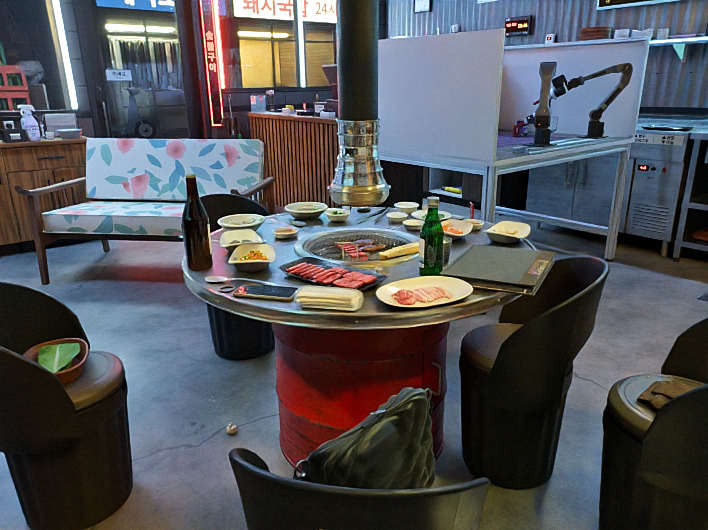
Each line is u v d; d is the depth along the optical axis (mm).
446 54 2766
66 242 4345
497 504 1659
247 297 1372
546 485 1734
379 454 924
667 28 4043
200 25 4948
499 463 1695
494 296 1362
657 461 1277
